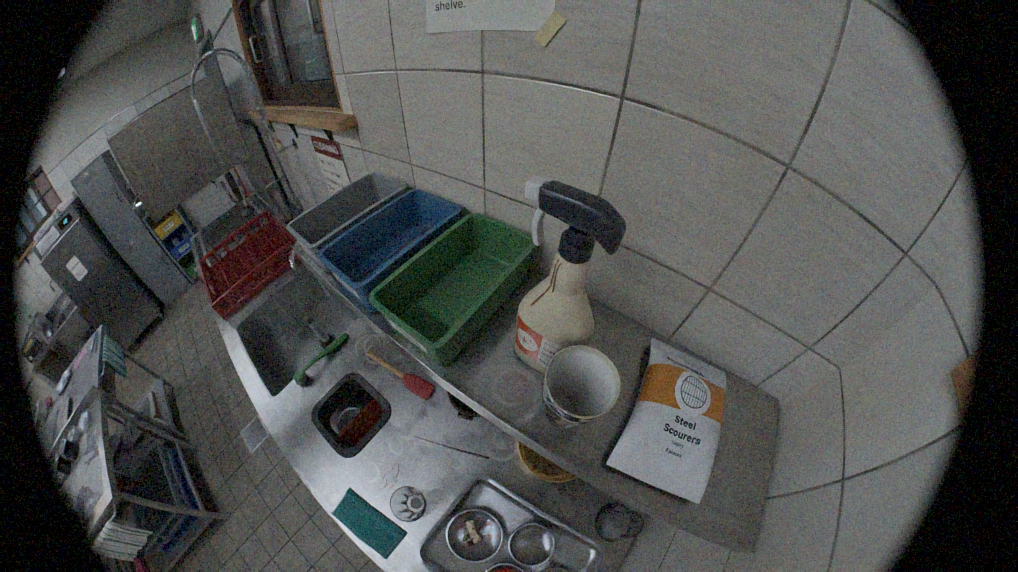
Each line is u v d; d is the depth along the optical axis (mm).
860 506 96
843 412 198
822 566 91
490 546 515
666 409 317
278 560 852
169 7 646
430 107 434
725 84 189
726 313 344
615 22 211
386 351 878
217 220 1438
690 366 372
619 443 312
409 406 763
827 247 198
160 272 1732
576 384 355
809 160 172
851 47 77
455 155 477
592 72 265
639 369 405
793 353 293
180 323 1806
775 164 201
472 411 748
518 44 286
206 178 946
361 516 545
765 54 144
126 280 1306
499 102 360
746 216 255
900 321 142
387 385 802
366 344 891
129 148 525
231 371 1582
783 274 256
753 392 361
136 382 1313
